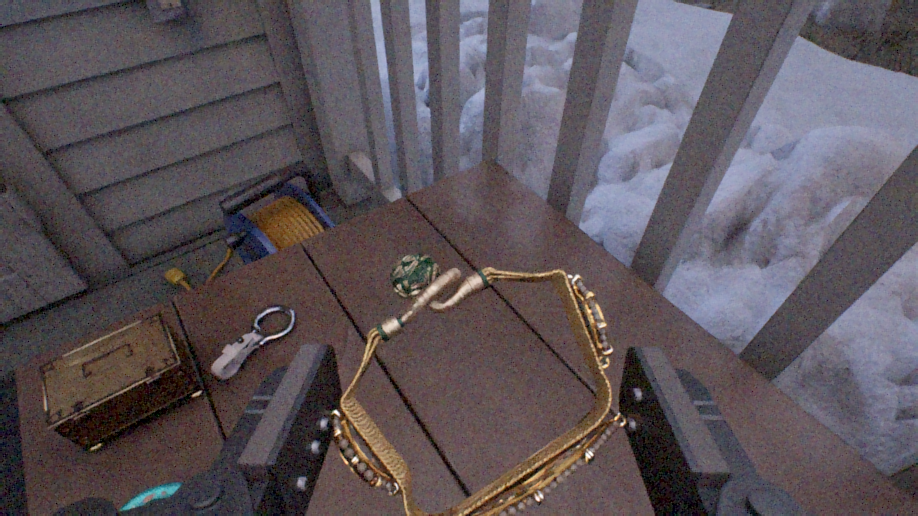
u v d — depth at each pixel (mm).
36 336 968
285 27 983
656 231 432
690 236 434
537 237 435
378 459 112
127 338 310
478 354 353
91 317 1000
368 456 109
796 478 294
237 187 1155
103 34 822
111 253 1042
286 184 853
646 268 463
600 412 114
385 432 314
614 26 384
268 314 376
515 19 480
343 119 1061
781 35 288
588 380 339
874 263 295
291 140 1158
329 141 1102
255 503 80
